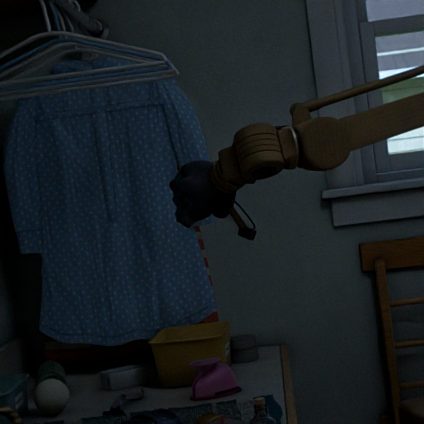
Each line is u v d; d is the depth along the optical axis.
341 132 1.675
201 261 2.426
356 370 2.589
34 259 2.621
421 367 2.580
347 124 1.731
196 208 1.756
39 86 2.055
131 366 2.327
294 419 1.799
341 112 2.553
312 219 2.579
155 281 2.418
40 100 2.422
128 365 2.556
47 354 2.552
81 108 2.417
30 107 2.422
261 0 2.562
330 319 2.587
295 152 1.670
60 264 2.431
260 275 2.592
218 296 2.599
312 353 2.593
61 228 2.430
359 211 2.558
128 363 2.585
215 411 1.914
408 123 1.753
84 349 2.533
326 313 2.587
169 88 2.402
